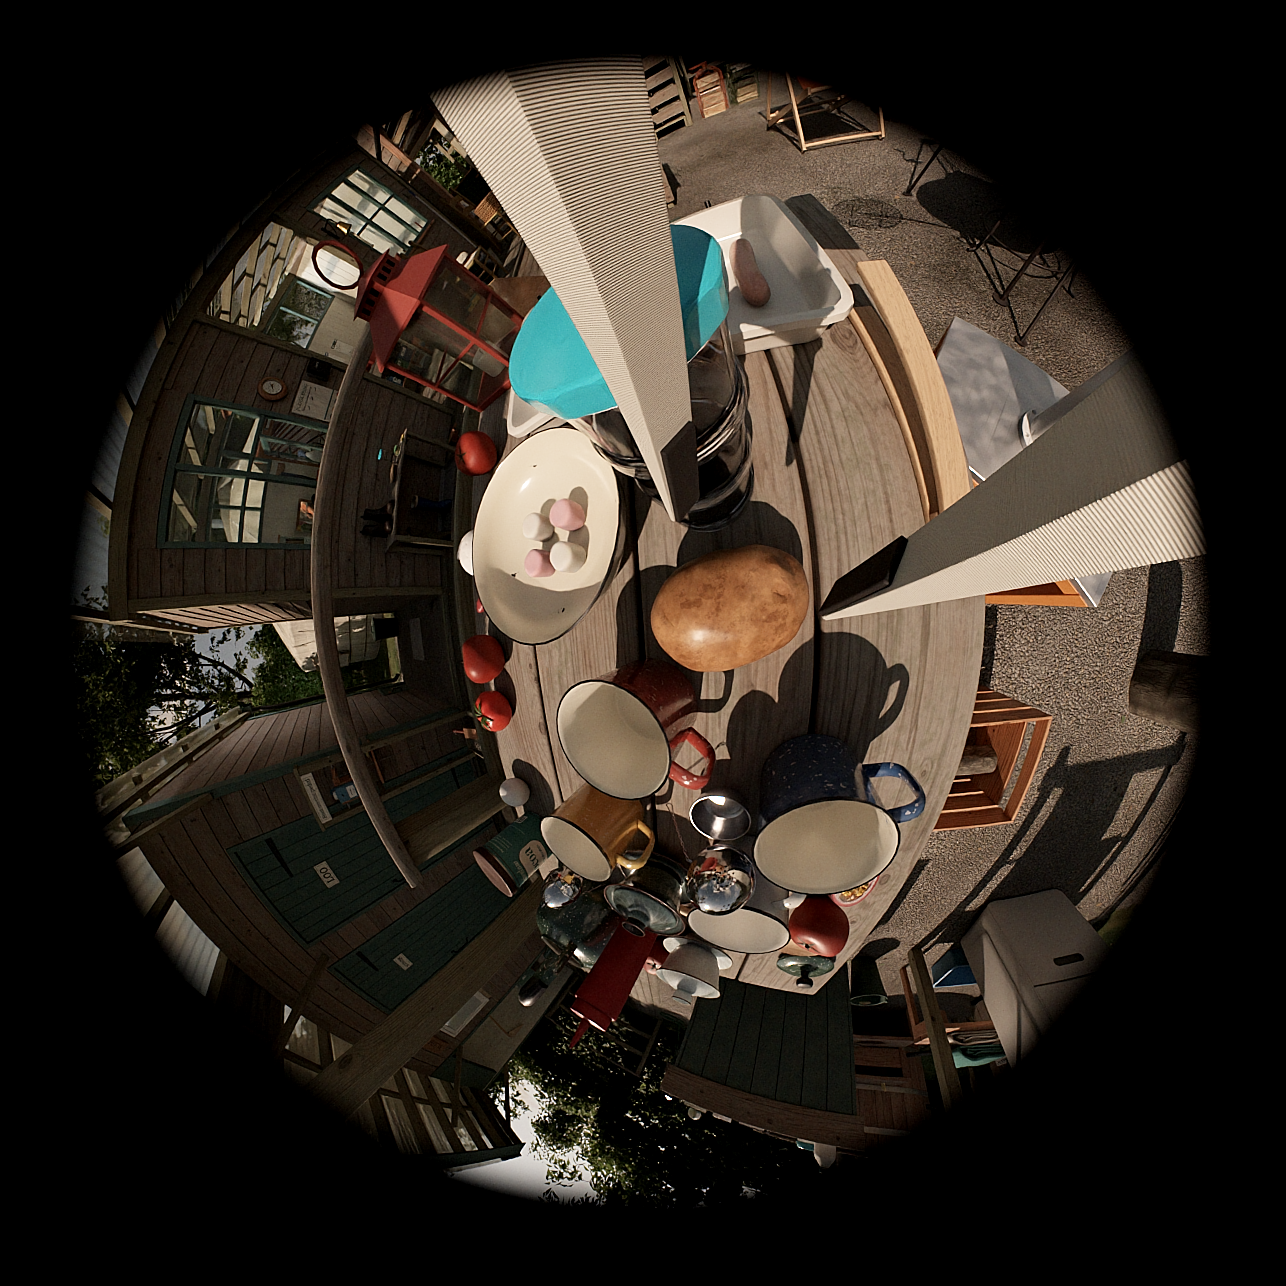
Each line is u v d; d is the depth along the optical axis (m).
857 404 0.116
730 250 0.099
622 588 0.224
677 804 0.225
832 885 0.096
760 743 0.184
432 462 1.618
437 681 2.172
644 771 0.177
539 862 0.287
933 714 0.119
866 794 0.093
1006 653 0.409
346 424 0.206
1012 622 0.391
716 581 0.127
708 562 0.134
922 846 0.116
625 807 0.222
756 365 0.142
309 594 0.929
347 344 1.262
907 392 0.091
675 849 0.233
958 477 0.078
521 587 0.264
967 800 0.377
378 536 1.304
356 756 0.252
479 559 0.248
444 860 1.538
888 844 0.082
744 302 0.127
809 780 0.116
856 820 0.123
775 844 0.136
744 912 0.161
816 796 0.102
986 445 0.145
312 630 2.281
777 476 0.155
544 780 0.317
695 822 0.194
